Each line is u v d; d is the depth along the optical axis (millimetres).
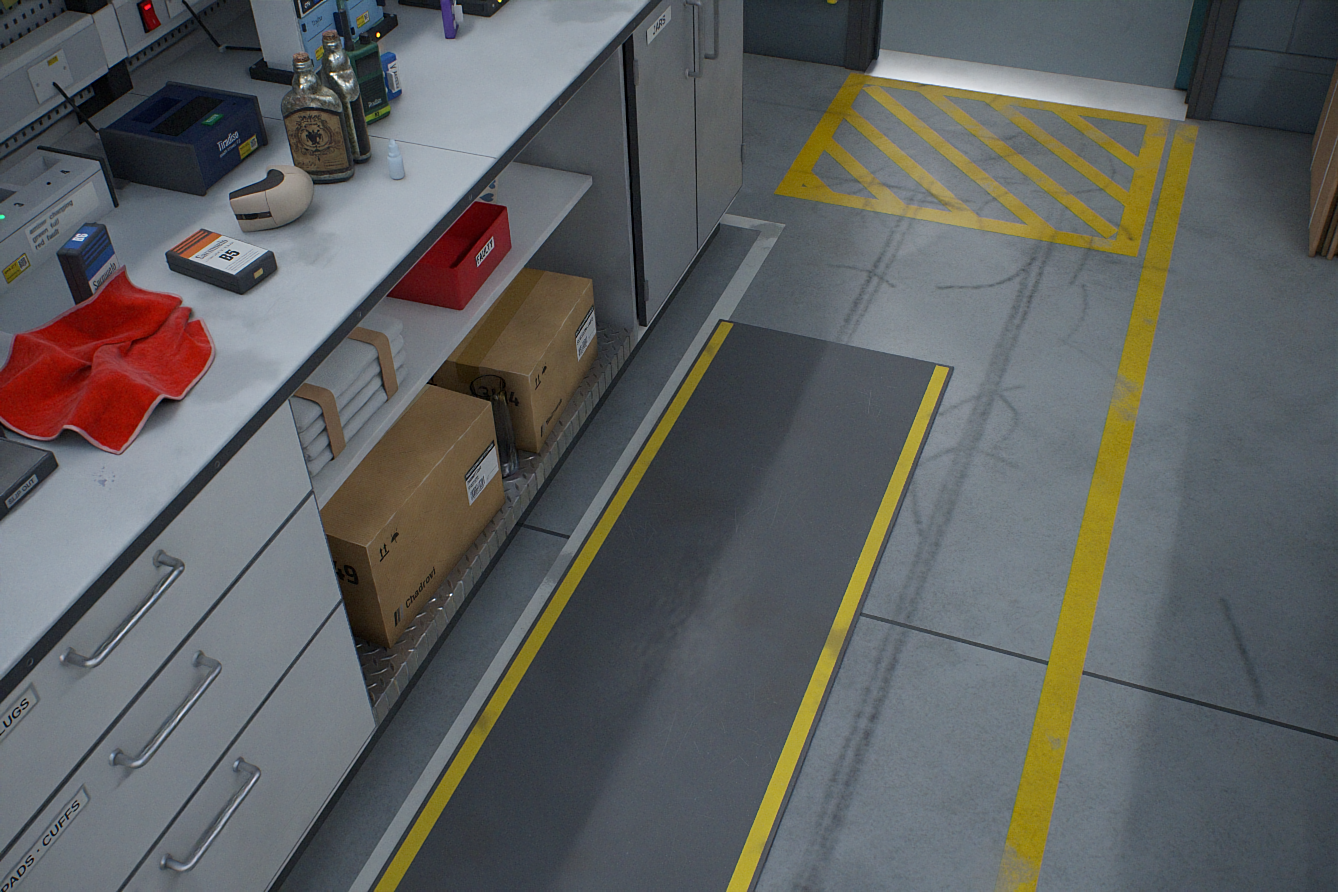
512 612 2621
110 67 2283
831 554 2708
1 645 1394
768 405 3061
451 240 2646
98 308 1747
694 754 2356
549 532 2782
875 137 3976
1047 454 2921
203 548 1695
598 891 2164
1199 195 3690
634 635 2563
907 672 2485
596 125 2747
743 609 2604
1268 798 2265
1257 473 2858
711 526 2776
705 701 2442
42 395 1684
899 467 2894
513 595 2654
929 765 2332
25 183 1985
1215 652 2501
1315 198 3554
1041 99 4124
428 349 2390
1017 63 4310
